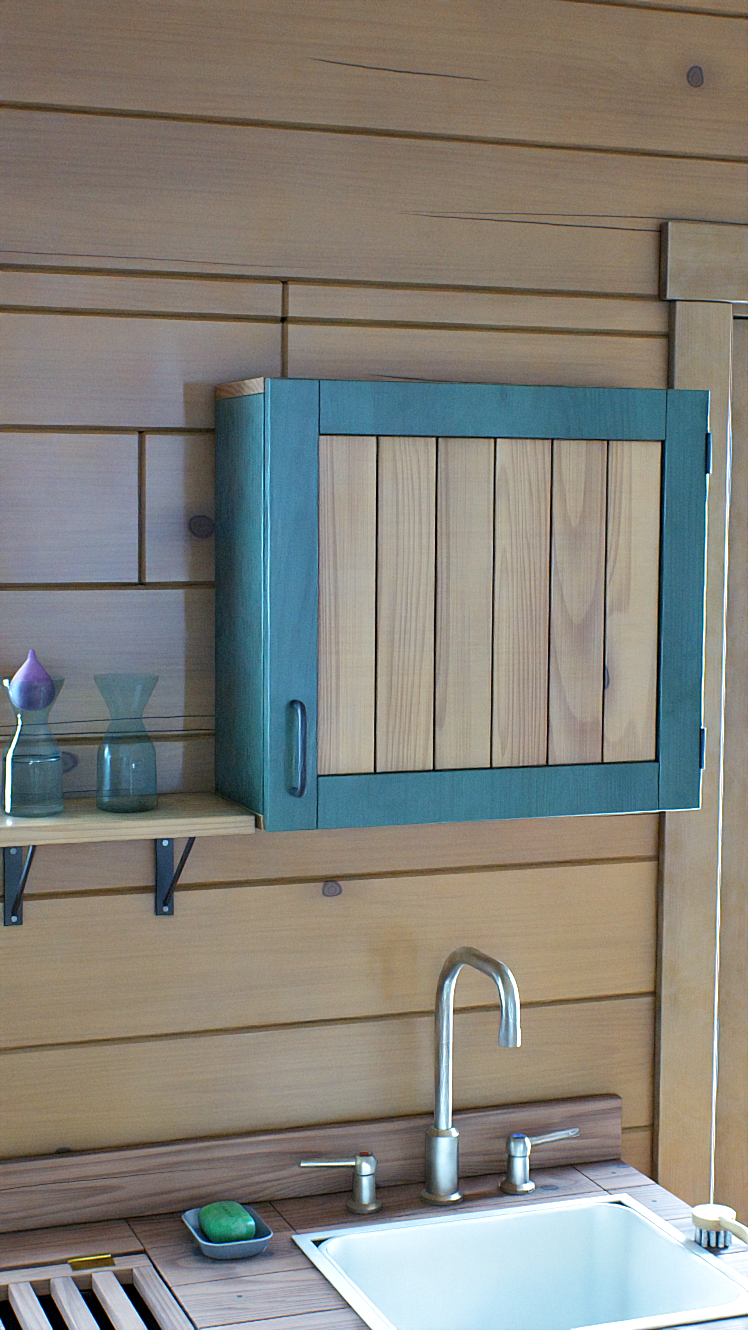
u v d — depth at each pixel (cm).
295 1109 255.0
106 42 235.4
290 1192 252.8
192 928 248.2
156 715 244.3
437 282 252.4
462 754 235.6
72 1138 245.1
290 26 243.0
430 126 250.3
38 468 236.8
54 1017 243.0
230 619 239.2
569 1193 255.7
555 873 265.1
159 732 244.6
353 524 228.5
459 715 235.1
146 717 243.9
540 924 264.9
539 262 257.1
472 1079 263.4
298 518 225.4
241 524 234.0
